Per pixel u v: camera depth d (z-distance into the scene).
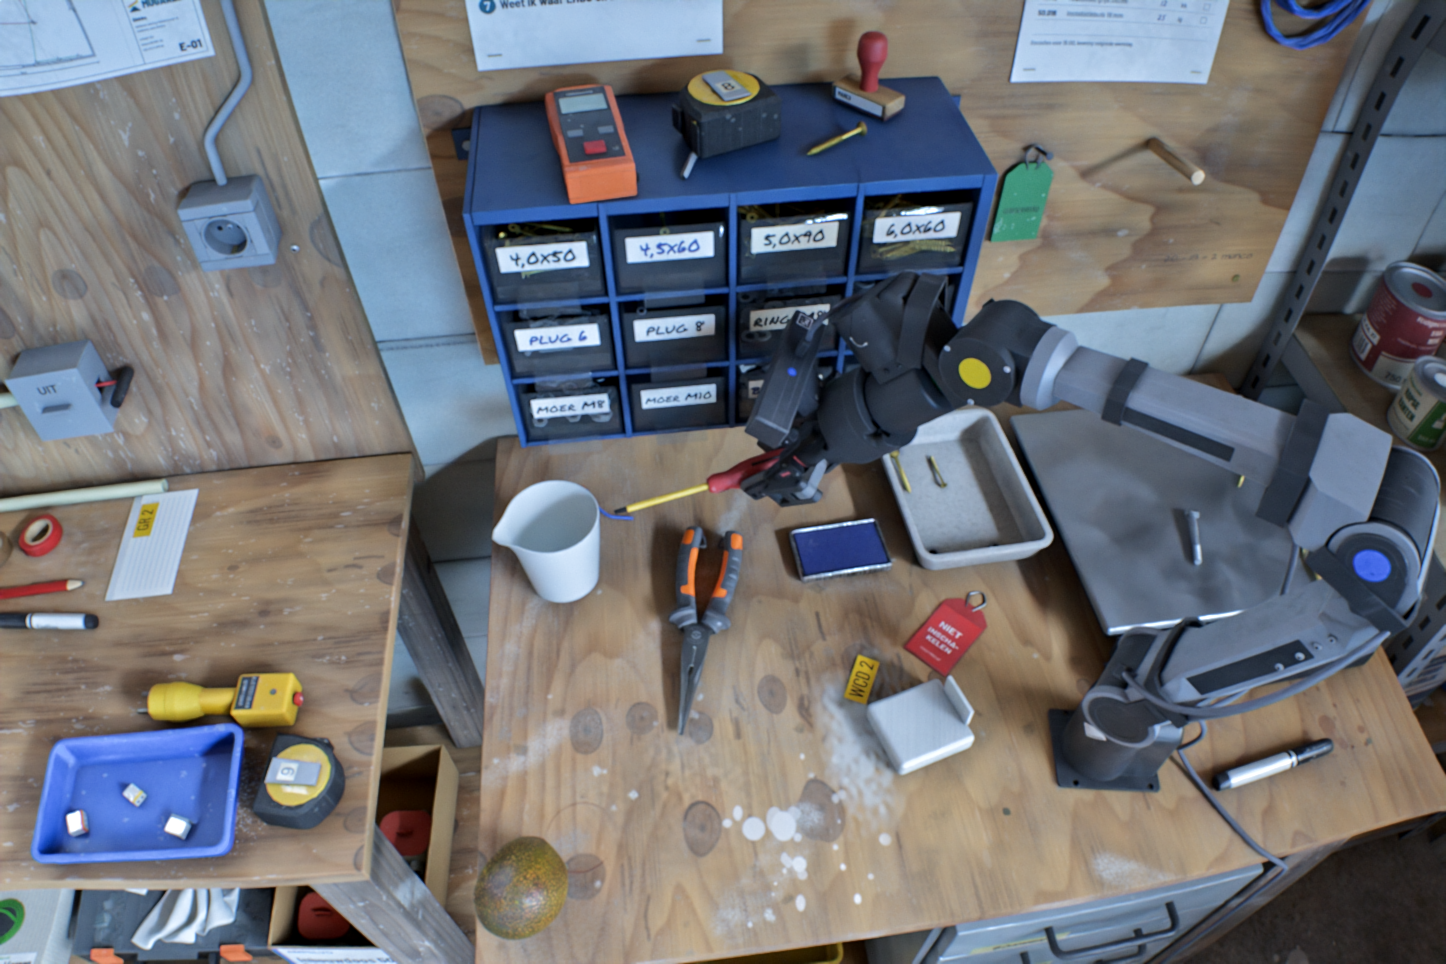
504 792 0.845
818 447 0.772
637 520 1.046
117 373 0.976
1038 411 1.151
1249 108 0.890
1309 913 1.544
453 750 1.534
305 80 0.789
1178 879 0.787
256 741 0.878
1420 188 1.002
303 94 0.798
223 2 0.696
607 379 0.927
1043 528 0.991
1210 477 1.023
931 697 0.875
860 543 1.008
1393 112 0.919
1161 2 0.796
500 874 0.720
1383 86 0.873
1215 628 0.687
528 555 0.902
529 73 0.796
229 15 0.706
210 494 1.078
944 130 0.775
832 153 0.752
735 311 0.804
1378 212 1.027
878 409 0.720
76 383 0.917
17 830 0.807
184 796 0.837
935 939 0.974
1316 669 0.888
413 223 0.912
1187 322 1.138
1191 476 1.025
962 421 1.108
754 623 0.957
